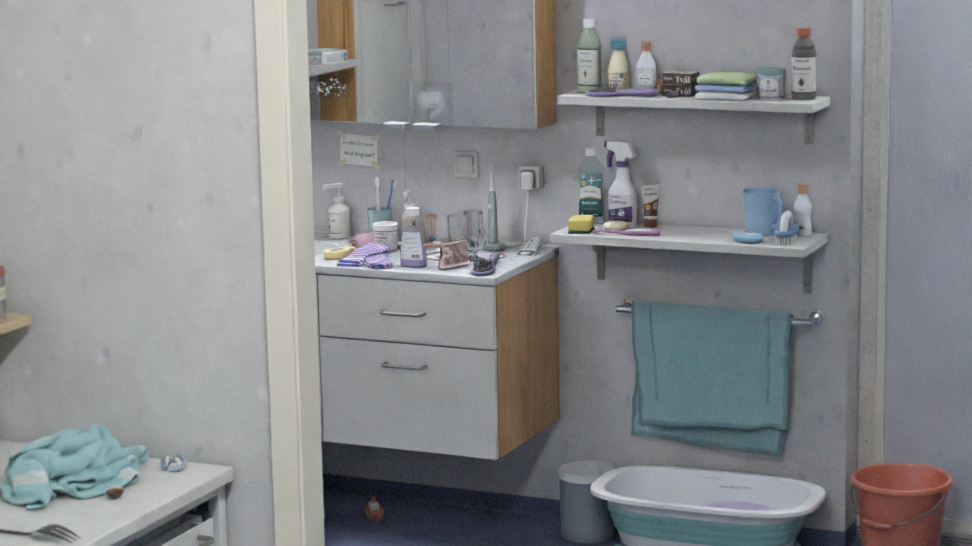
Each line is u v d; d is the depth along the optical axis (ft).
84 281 13.967
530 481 22.222
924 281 20.659
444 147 21.908
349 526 22.006
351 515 22.364
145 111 13.539
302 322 13.433
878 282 20.823
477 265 20.316
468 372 20.458
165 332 13.788
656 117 20.931
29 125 13.914
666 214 21.076
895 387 20.971
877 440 21.127
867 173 20.660
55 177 13.907
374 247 21.184
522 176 21.371
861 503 20.395
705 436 21.088
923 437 20.951
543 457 22.110
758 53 20.401
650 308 20.963
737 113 20.594
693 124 20.793
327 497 22.994
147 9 13.395
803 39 19.854
